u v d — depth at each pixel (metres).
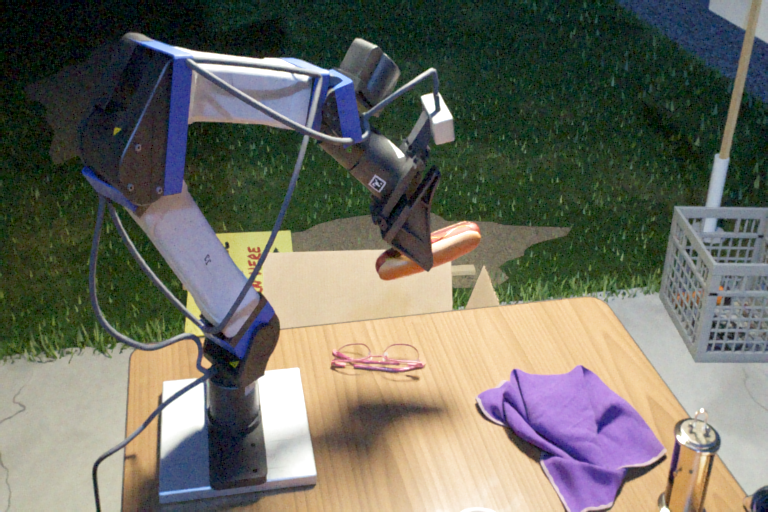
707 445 0.957
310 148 3.776
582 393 1.127
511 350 1.270
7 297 2.757
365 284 2.090
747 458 2.291
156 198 0.851
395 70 1.073
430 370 1.223
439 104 1.063
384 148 1.076
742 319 2.576
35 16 5.144
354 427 1.120
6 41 4.758
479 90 4.442
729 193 3.585
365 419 1.134
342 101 0.999
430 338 1.286
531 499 1.030
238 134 3.867
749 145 4.004
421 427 1.125
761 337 2.746
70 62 4.519
